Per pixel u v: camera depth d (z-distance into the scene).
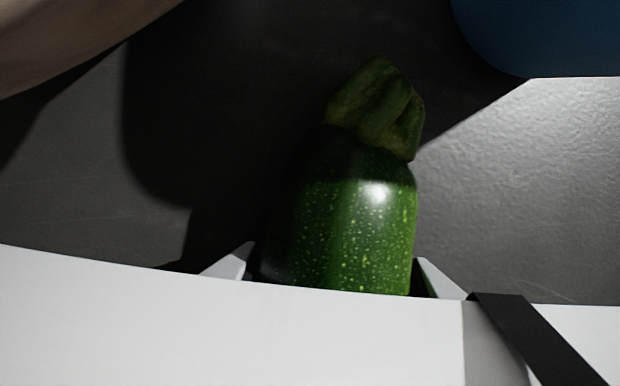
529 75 0.115
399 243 0.090
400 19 0.122
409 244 0.093
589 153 0.136
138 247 0.116
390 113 0.090
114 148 0.113
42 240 0.112
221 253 0.120
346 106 0.095
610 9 0.062
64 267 0.050
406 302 0.050
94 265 0.052
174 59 0.113
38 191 0.110
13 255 0.051
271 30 0.116
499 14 0.095
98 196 0.113
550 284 0.138
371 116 0.089
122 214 0.115
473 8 0.105
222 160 0.118
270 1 0.116
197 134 0.116
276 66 0.118
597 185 0.138
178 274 0.052
